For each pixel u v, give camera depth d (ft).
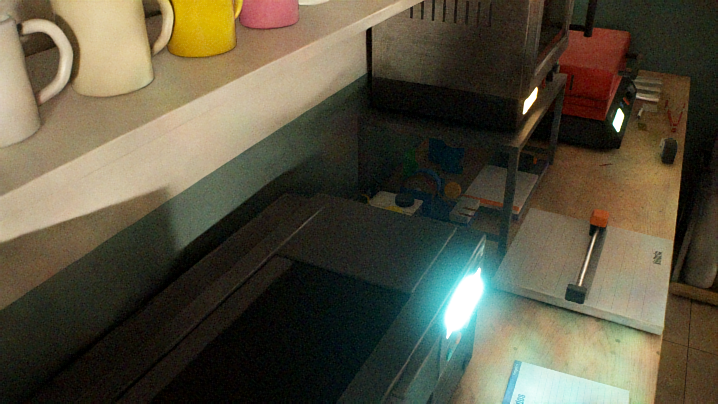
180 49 2.164
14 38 1.488
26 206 1.377
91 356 2.605
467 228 4.863
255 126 3.830
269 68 2.117
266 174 4.067
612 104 6.519
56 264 2.688
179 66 2.104
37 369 2.714
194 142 3.347
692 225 7.987
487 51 4.258
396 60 4.631
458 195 5.311
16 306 2.544
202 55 2.169
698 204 7.825
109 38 1.755
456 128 4.608
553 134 5.969
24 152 1.512
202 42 2.146
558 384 3.589
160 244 3.283
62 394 2.416
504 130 4.564
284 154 4.213
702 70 8.441
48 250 2.633
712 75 8.406
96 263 2.901
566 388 3.560
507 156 6.083
